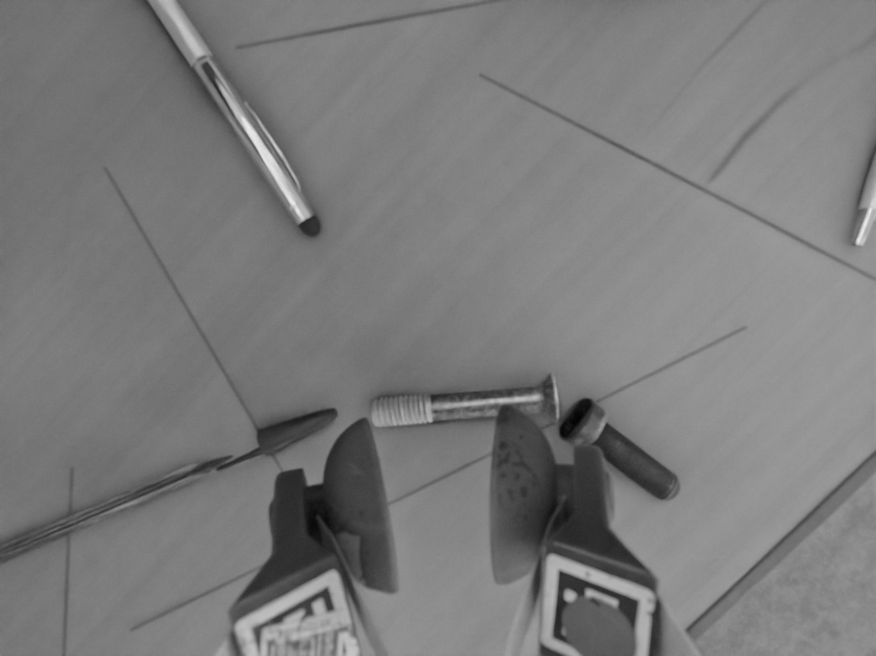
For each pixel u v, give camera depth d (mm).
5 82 171
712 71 167
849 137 168
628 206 171
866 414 175
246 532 182
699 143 169
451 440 178
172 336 177
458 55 168
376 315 175
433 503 180
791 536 178
